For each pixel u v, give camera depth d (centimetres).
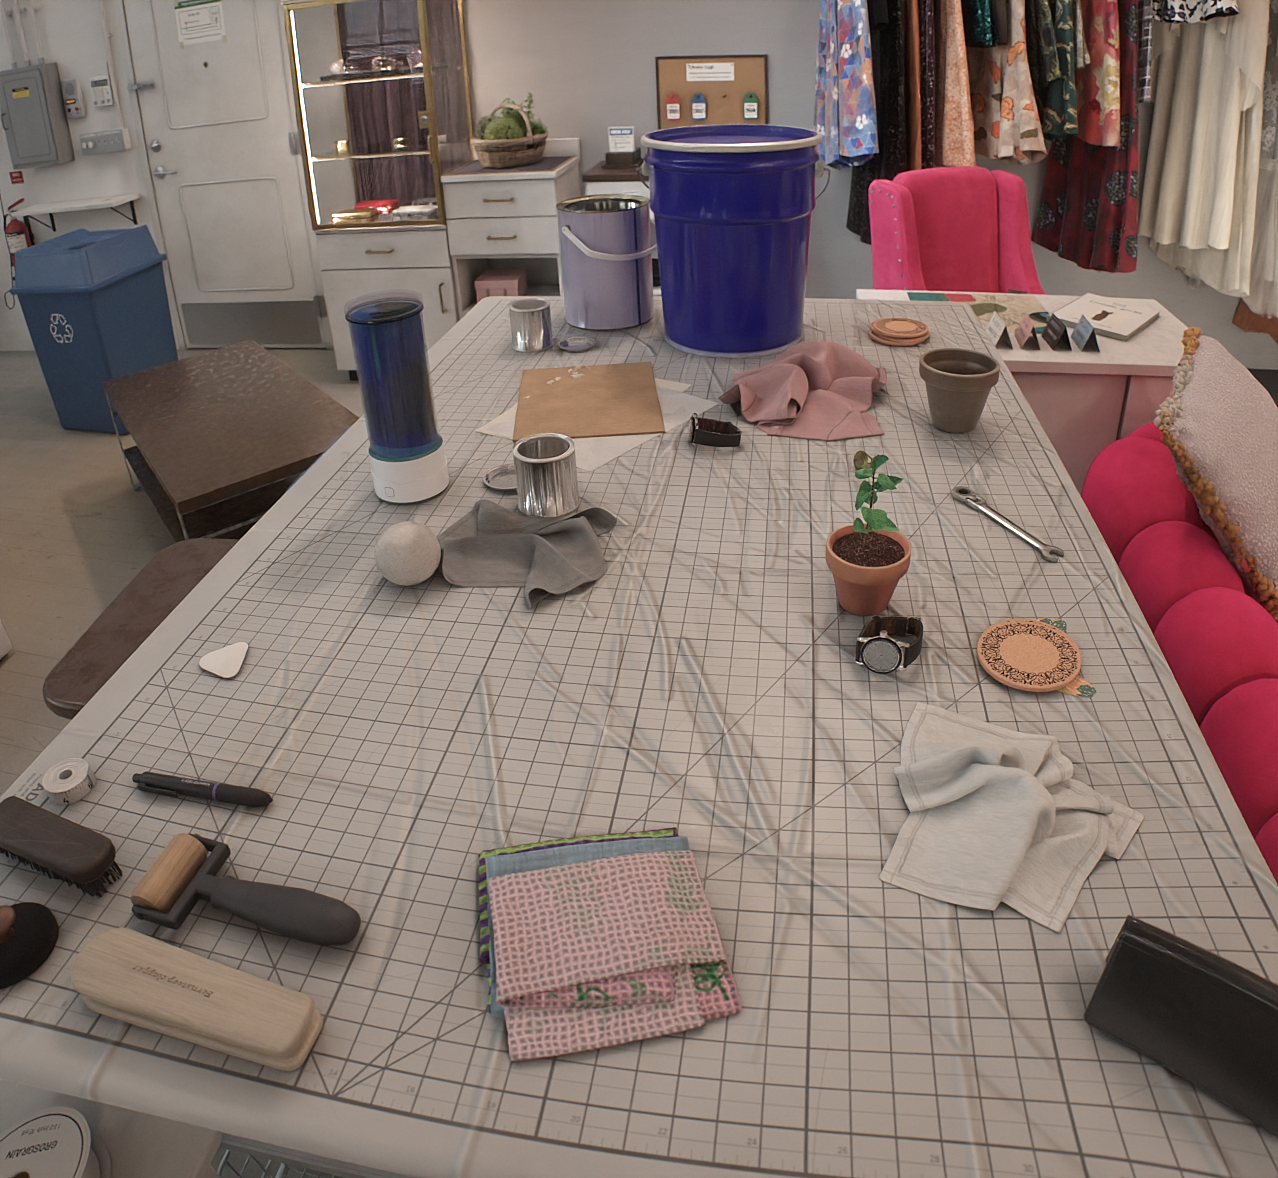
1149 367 193.7
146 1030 48.1
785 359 137.8
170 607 128.2
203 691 79.2
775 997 50.5
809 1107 43.7
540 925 53.7
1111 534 160.4
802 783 67.6
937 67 319.1
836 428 125.3
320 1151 42.7
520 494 107.7
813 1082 45.0
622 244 163.7
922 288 277.4
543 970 51.0
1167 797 61.7
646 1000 49.7
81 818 64.0
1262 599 134.3
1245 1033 40.9
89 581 259.7
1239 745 104.6
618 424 130.1
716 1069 46.2
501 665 82.8
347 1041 48.1
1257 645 115.9
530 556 99.1
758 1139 42.2
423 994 51.4
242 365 308.1
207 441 249.6
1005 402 132.3
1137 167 303.4
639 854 59.3
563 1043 47.7
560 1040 47.8
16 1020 48.4
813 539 100.5
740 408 134.5
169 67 400.6
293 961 53.3
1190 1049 42.4
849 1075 45.2
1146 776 63.9
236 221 430.2
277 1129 43.2
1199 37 302.4
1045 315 227.3
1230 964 42.2
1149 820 59.9
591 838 61.9
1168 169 328.5
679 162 141.5
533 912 54.6
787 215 143.9
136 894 54.6
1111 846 57.5
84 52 403.2
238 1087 45.1
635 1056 47.3
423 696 79.0
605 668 82.0
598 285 166.3
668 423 130.6
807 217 149.7
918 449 119.5
